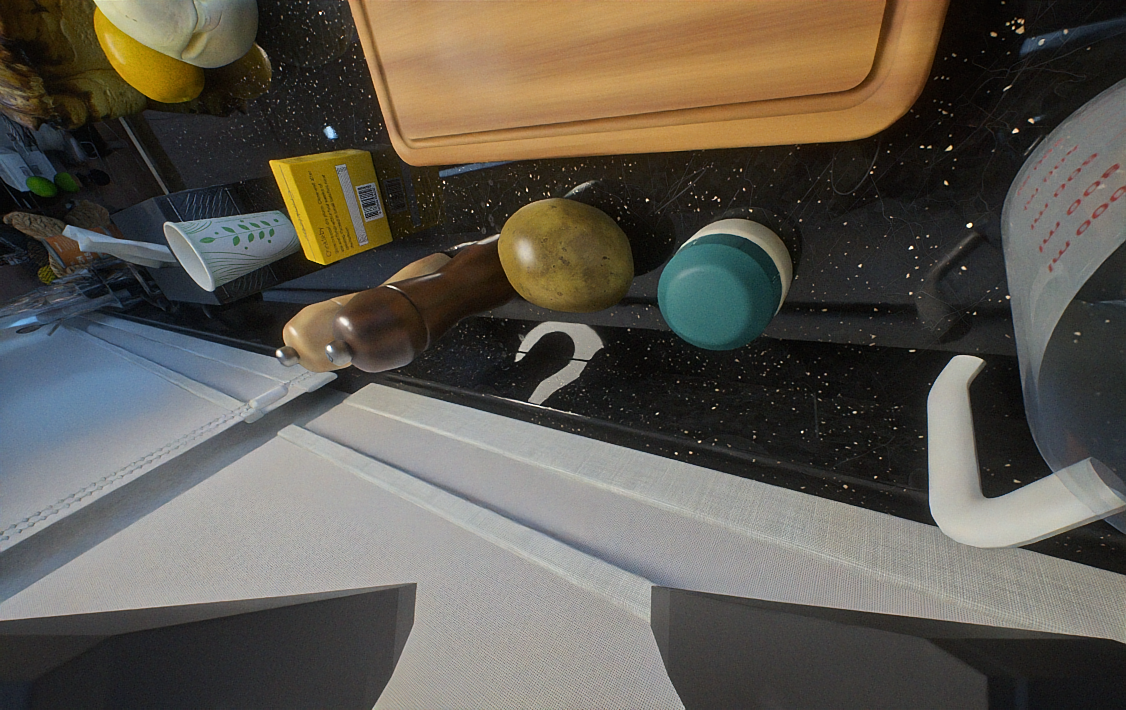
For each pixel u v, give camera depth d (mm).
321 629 65
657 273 285
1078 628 145
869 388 247
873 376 243
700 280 211
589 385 327
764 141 200
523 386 347
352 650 74
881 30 162
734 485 229
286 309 676
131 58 404
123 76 420
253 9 355
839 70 173
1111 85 150
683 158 240
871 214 206
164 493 406
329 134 399
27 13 427
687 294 218
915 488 192
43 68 469
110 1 308
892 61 165
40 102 488
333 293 559
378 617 82
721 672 75
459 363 412
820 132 187
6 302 1090
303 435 360
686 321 226
